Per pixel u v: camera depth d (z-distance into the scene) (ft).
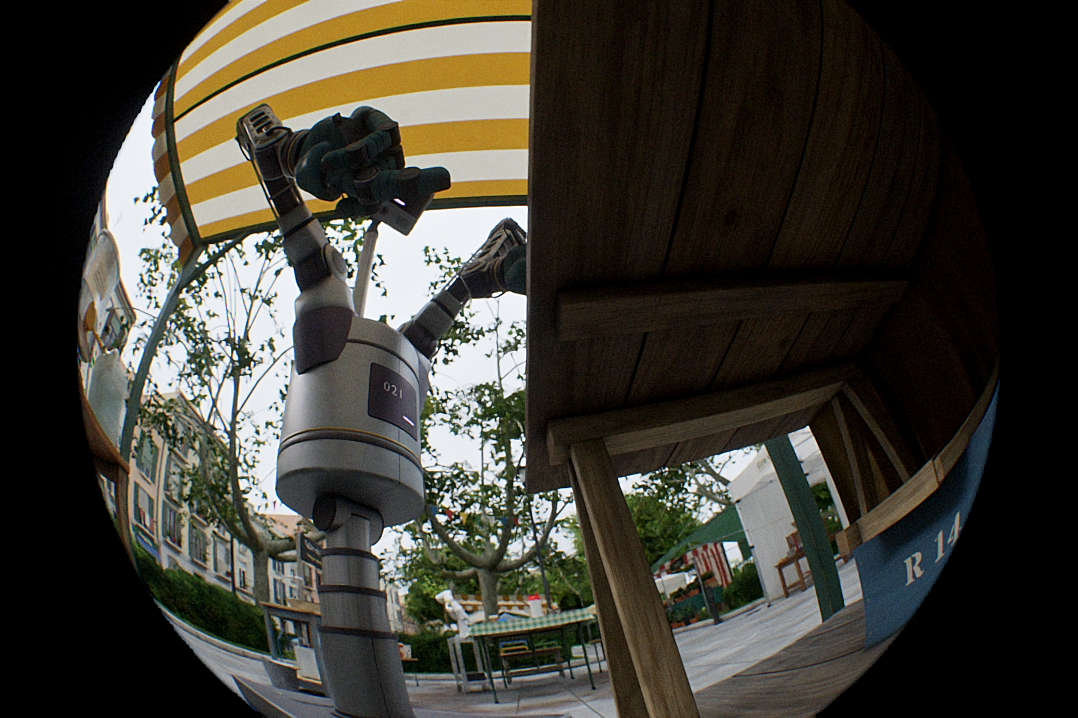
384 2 3.696
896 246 1.626
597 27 0.835
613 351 1.818
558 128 1.058
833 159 1.202
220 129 4.462
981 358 1.090
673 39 0.869
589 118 1.046
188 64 2.901
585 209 1.275
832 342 2.183
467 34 4.342
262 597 19.927
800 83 0.959
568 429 2.086
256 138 1.781
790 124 1.090
